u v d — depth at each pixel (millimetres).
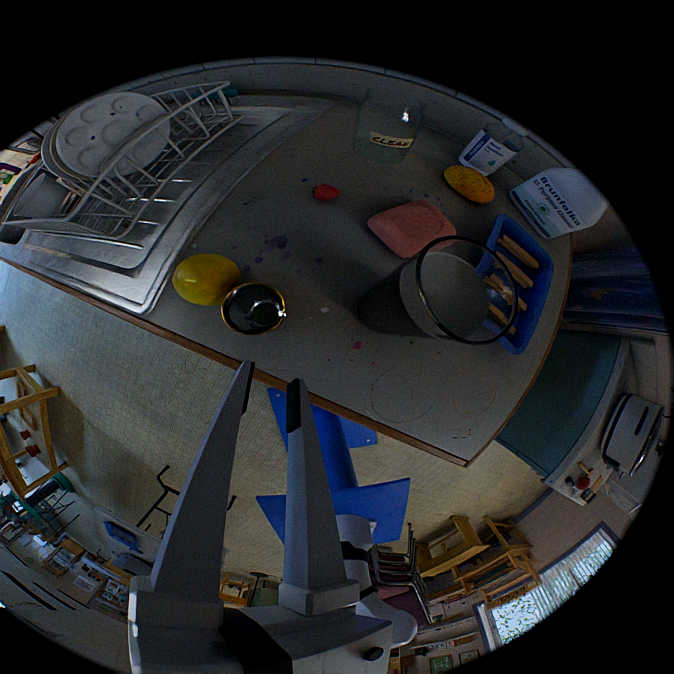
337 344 222
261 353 234
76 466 1796
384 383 227
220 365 1203
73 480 1944
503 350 194
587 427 215
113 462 1610
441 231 147
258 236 197
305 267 203
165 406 1329
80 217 199
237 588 1962
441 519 1393
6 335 1455
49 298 1225
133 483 1657
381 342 215
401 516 424
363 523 415
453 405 223
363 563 295
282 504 442
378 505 417
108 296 231
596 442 192
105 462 1637
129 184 138
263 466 1369
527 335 157
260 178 170
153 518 1829
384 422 240
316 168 158
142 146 109
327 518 60
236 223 194
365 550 334
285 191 174
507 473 1186
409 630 93
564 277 134
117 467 1622
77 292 238
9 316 1369
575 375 304
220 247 204
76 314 1231
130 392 1340
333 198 172
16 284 1237
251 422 1281
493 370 203
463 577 912
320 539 52
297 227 189
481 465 1193
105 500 1917
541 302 141
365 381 229
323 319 216
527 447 399
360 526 403
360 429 1200
